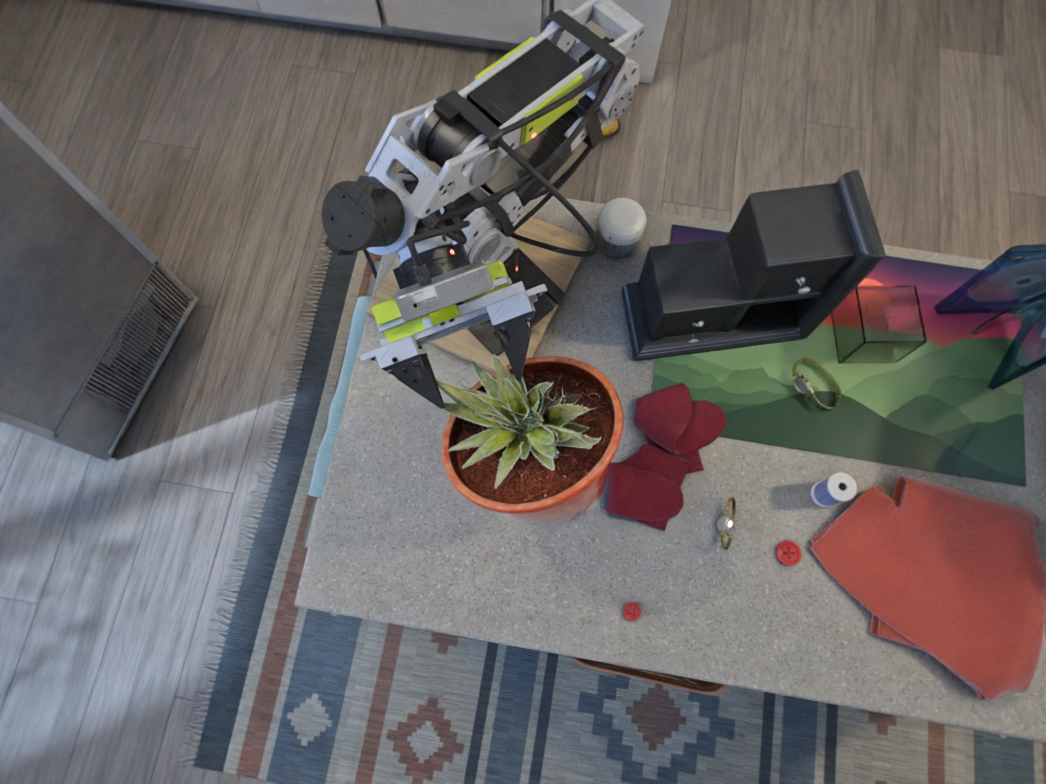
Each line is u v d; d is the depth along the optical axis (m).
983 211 2.078
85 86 2.226
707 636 0.875
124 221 2.085
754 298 0.878
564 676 1.710
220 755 1.664
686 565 0.900
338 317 1.987
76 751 1.672
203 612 1.762
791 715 1.681
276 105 2.201
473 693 1.699
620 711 1.687
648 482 0.920
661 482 0.919
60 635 1.748
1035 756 1.653
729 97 2.200
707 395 0.964
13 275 1.385
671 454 0.929
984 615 0.856
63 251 1.482
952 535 0.875
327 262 2.042
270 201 2.102
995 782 1.638
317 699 1.698
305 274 2.031
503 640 0.875
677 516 0.918
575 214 0.730
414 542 0.910
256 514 1.829
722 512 0.919
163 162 2.143
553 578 0.896
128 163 2.143
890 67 2.229
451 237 0.713
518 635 0.877
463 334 0.981
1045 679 0.858
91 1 2.324
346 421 0.958
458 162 0.668
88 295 1.592
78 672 1.723
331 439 1.088
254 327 1.984
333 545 0.910
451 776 1.648
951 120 2.171
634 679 1.707
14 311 1.416
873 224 0.776
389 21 2.127
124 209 2.097
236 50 2.263
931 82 2.212
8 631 1.752
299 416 1.903
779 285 0.852
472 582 0.896
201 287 2.021
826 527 0.910
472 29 2.102
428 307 0.682
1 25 2.298
